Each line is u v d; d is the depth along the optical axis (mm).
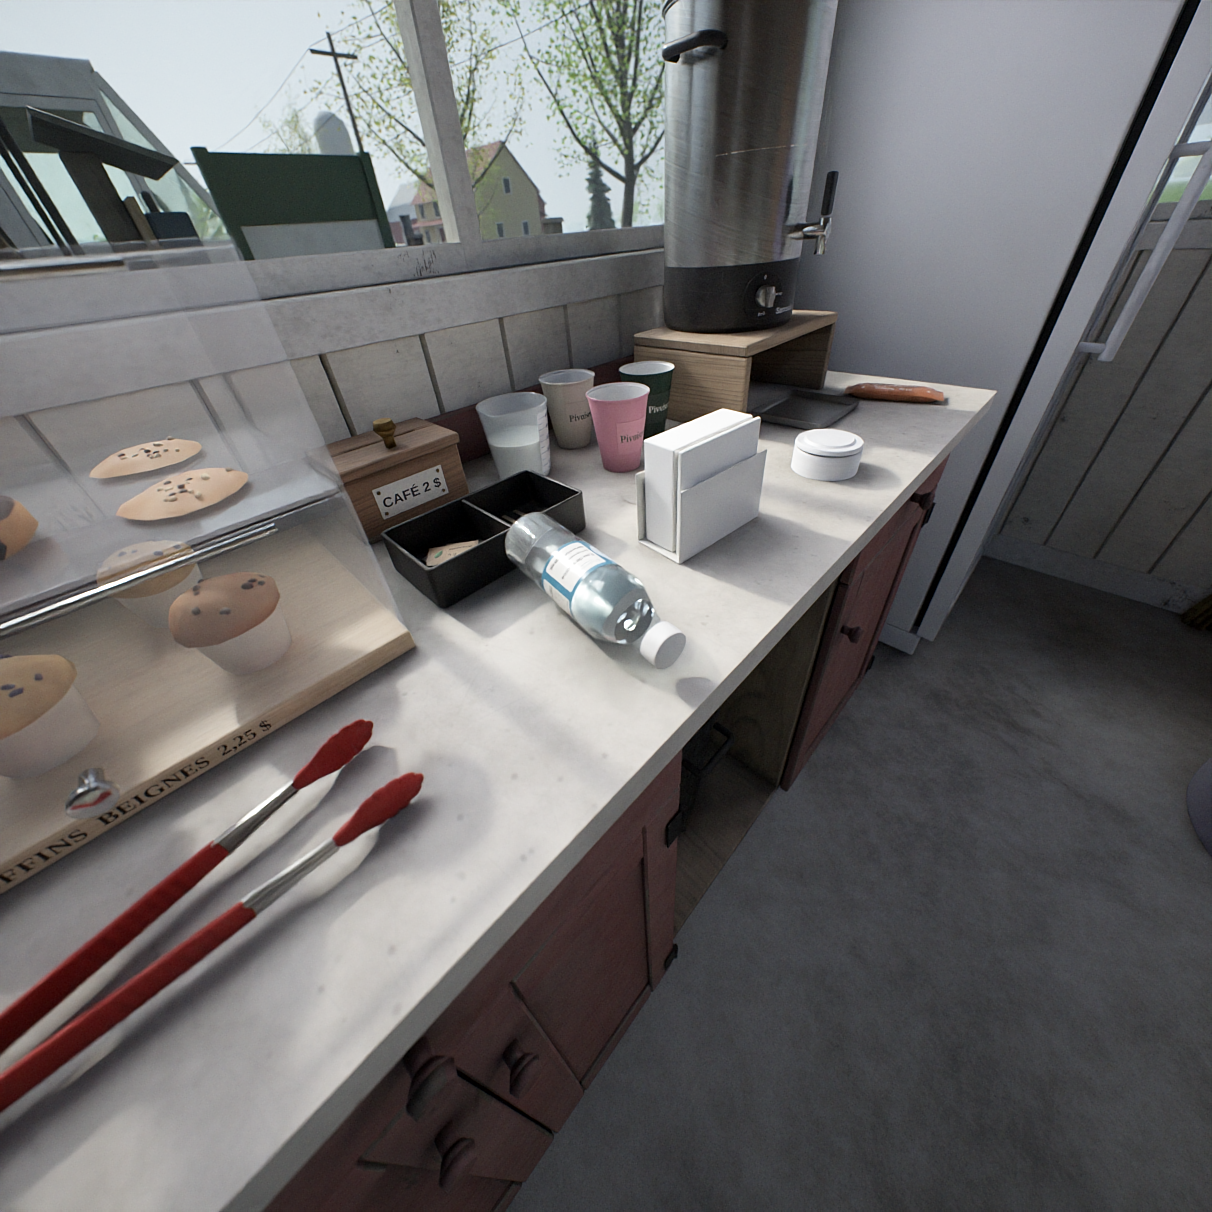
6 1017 211
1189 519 1470
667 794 469
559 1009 503
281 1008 224
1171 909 937
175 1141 192
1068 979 865
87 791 263
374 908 255
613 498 623
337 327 592
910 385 859
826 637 801
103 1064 213
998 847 1048
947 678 1428
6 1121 200
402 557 468
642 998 778
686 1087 791
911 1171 706
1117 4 722
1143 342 1363
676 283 778
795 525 537
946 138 912
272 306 540
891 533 803
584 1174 726
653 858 517
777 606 429
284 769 329
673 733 330
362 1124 287
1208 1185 678
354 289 617
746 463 494
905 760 1228
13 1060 216
